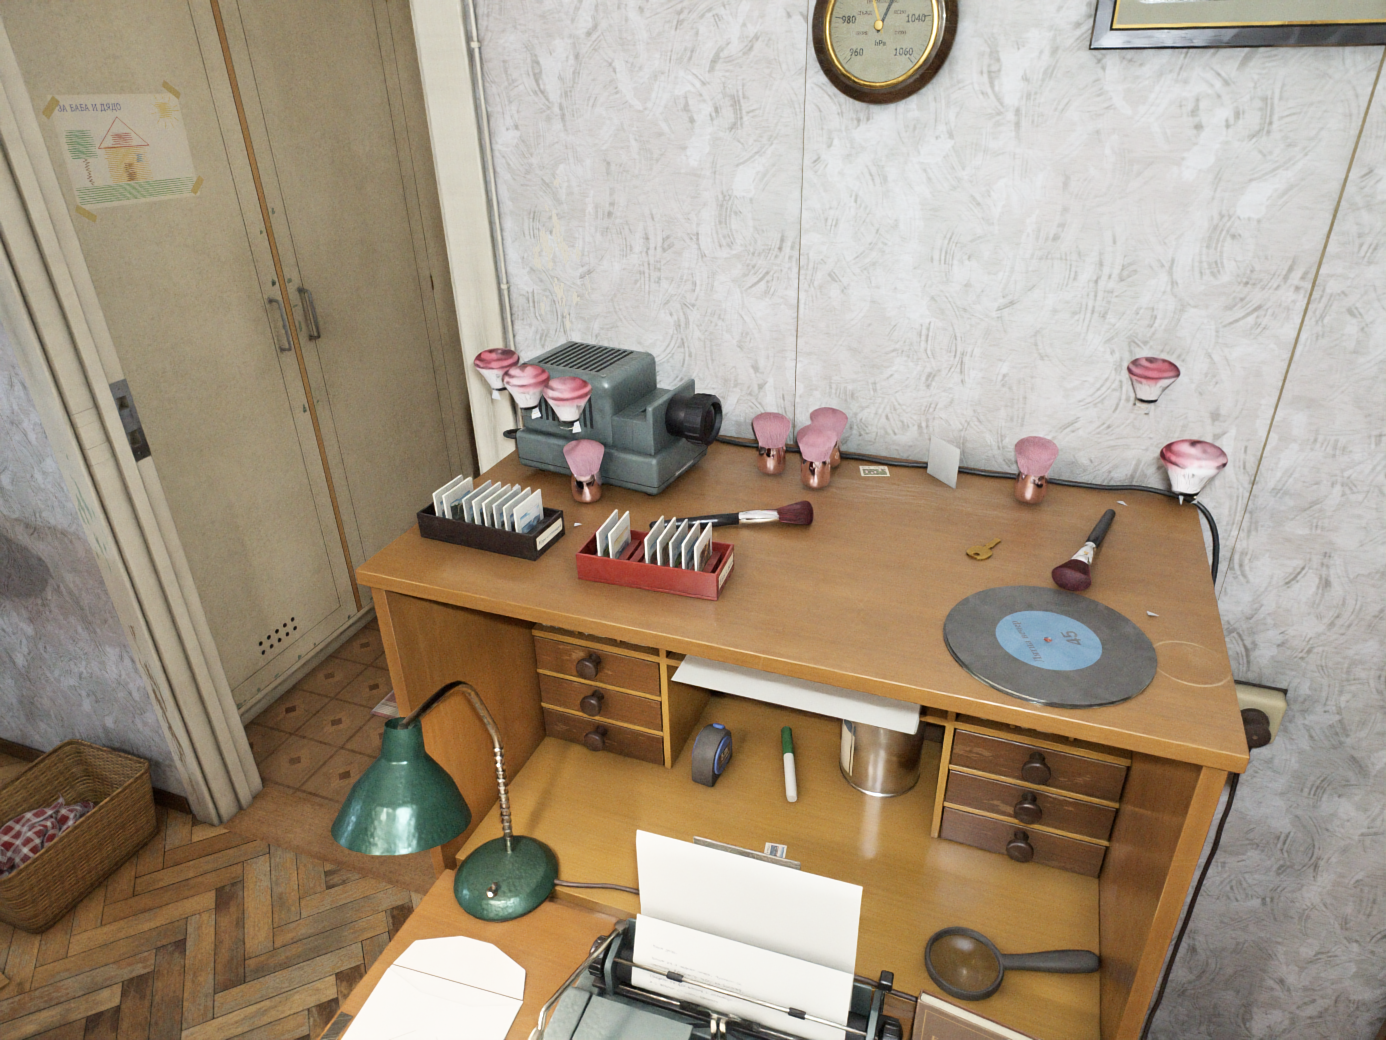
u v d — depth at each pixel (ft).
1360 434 3.171
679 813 4.001
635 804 4.051
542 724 4.397
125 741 7.230
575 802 4.069
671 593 2.906
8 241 5.112
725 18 3.280
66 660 6.979
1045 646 2.612
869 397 3.739
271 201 7.500
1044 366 3.440
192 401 7.084
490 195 3.930
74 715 7.328
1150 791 2.921
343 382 8.595
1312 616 3.514
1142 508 3.353
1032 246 3.266
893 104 3.216
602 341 4.062
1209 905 4.294
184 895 6.689
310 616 8.661
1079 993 3.236
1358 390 3.113
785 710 4.584
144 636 6.376
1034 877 3.672
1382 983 4.155
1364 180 2.845
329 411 8.481
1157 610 2.780
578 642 4.073
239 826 7.233
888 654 2.612
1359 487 3.249
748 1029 2.884
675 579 2.875
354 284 8.535
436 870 3.788
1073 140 3.073
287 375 7.940
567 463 3.583
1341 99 2.779
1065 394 3.459
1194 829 2.408
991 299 3.397
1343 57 2.733
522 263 4.025
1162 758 2.819
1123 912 3.047
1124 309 3.254
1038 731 3.488
